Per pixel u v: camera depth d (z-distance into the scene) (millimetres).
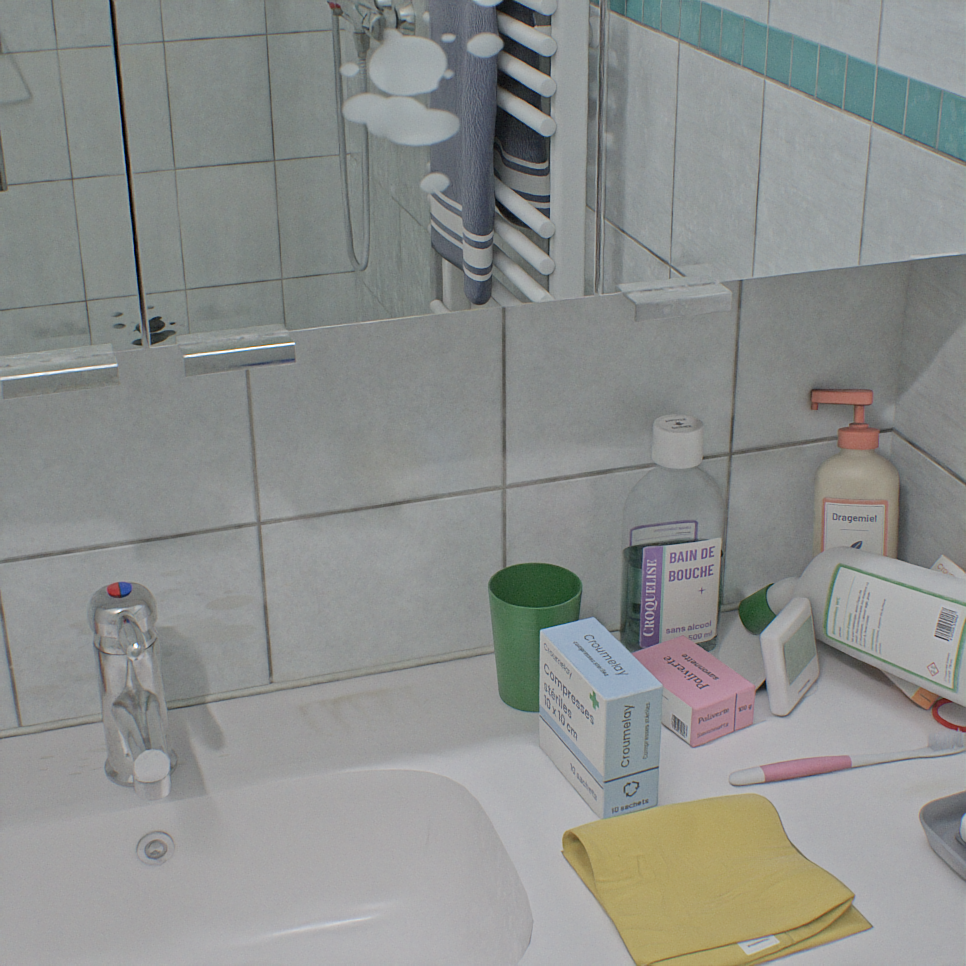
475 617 1353
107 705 1179
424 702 1300
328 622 1312
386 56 978
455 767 1221
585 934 1052
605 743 1129
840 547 1308
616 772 1144
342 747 1244
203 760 1230
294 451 1240
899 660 1239
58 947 1196
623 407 1313
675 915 1057
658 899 1071
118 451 1196
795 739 1248
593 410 1306
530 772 1213
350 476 1263
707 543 1306
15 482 1182
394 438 1262
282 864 1235
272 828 1223
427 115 1001
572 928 1057
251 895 1234
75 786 1201
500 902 1146
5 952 1183
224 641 1289
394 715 1283
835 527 1349
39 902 1184
